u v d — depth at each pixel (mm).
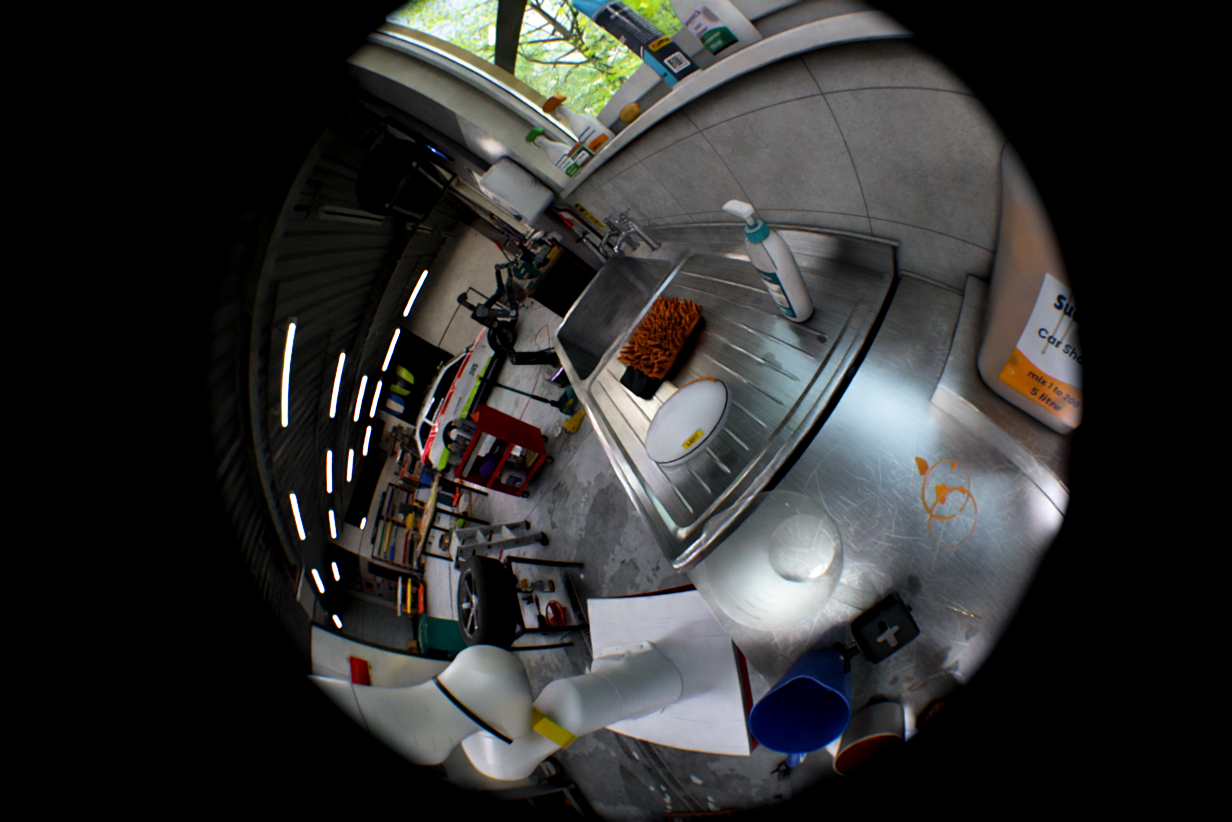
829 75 109
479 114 651
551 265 2249
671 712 256
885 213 228
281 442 1461
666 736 215
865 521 219
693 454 445
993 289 91
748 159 339
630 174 622
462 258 7432
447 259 7181
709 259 675
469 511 3015
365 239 2306
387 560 5023
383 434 8249
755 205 445
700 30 138
